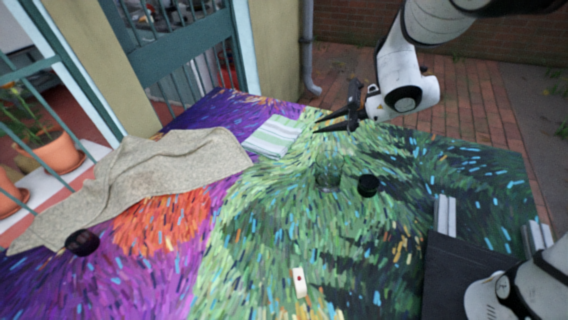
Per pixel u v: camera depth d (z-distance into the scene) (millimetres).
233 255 631
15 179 1764
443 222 629
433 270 541
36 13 690
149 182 768
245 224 692
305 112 1067
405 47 592
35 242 674
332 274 588
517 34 3016
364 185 713
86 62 798
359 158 858
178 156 862
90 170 1066
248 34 1642
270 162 861
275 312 537
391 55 598
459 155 849
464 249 571
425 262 556
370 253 620
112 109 912
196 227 692
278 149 870
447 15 353
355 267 598
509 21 2966
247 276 593
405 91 572
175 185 777
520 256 601
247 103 1136
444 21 363
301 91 2817
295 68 2471
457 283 521
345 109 795
